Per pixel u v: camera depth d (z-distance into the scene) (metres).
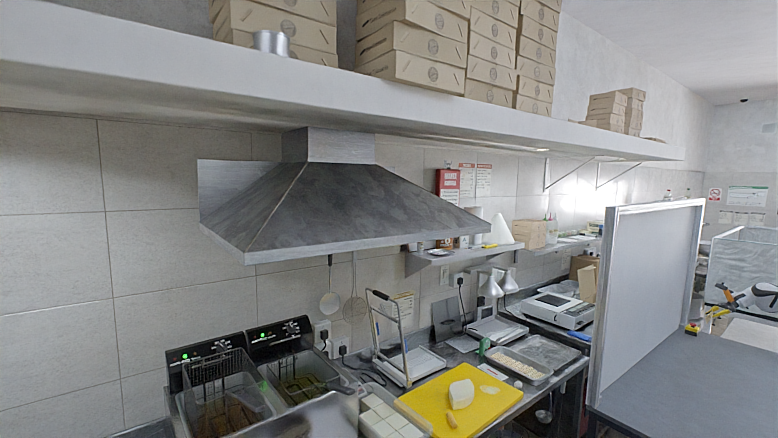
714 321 4.399
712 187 5.573
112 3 1.025
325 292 1.591
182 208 1.206
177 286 1.223
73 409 1.088
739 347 2.340
